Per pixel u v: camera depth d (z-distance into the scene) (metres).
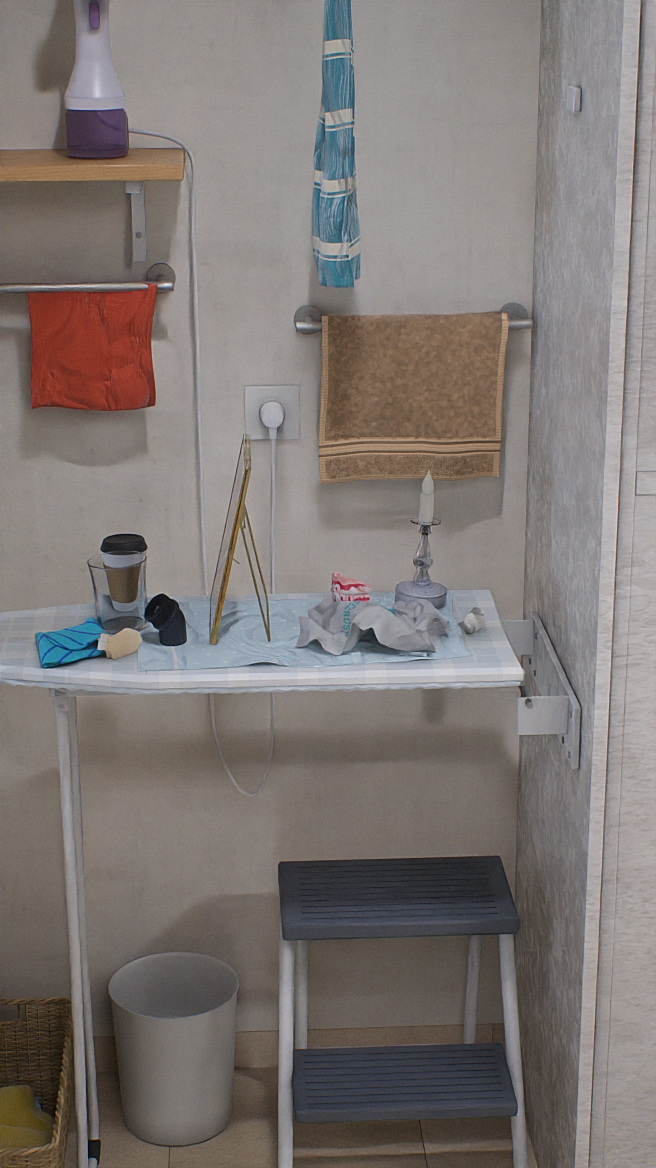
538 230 2.894
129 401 2.900
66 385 2.890
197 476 3.026
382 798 3.215
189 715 3.151
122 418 2.991
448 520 3.071
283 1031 2.906
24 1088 3.142
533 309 2.956
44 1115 3.164
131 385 2.890
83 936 2.967
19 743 3.150
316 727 3.169
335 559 3.081
